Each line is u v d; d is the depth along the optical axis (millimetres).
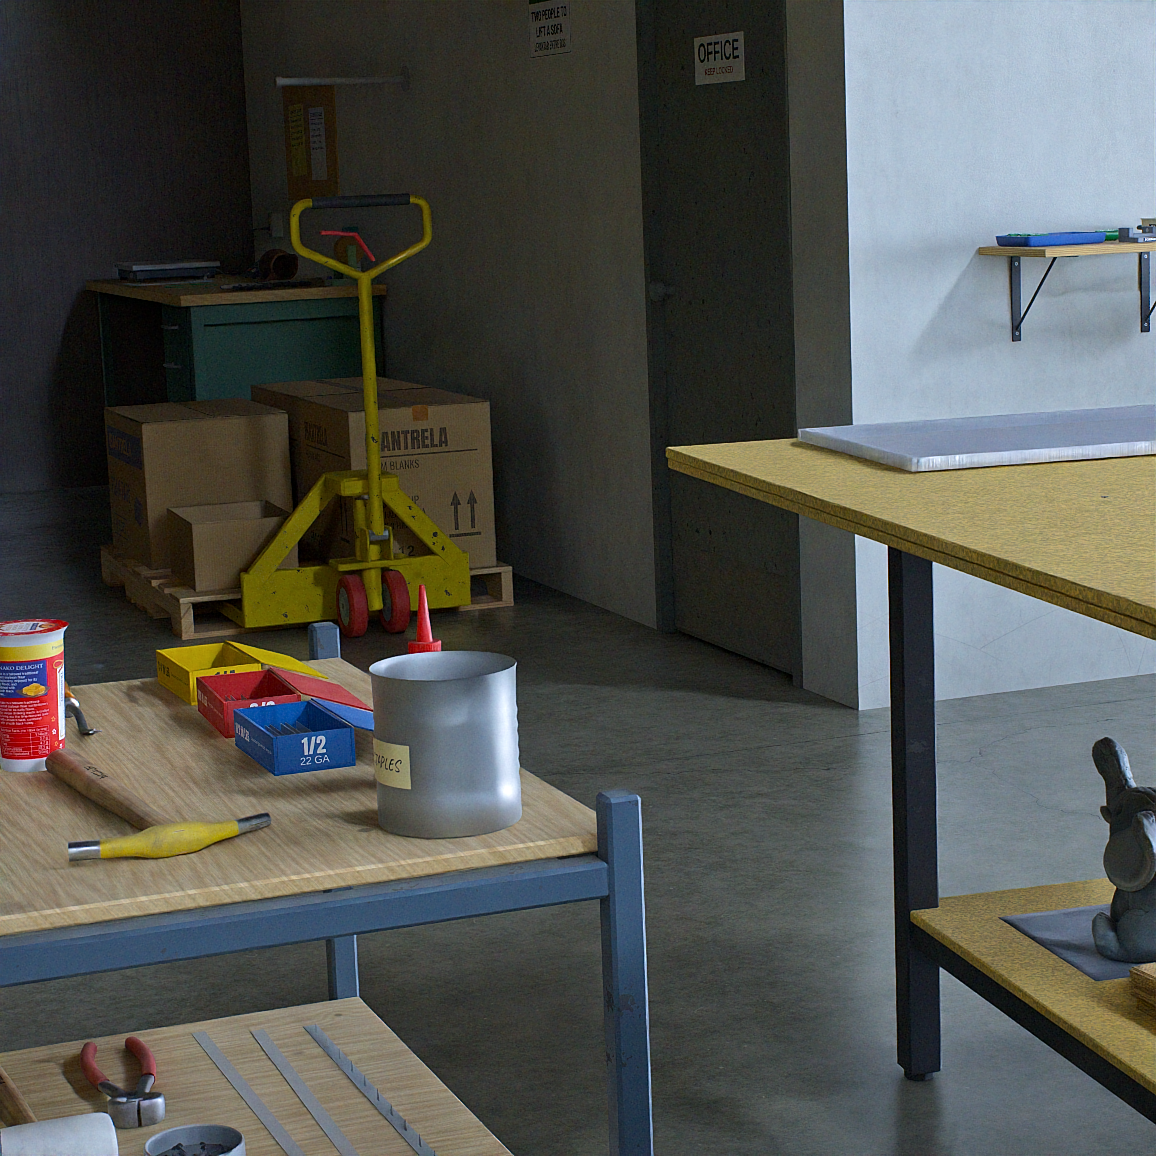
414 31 8744
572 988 4115
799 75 6043
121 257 10912
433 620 7491
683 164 6800
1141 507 2859
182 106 10916
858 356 5937
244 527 7432
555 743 5849
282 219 10632
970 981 3417
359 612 7181
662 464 7081
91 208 10837
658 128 6938
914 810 3574
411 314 9084
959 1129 3462
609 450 7417
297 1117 2127
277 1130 2098
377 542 7224
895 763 3591
